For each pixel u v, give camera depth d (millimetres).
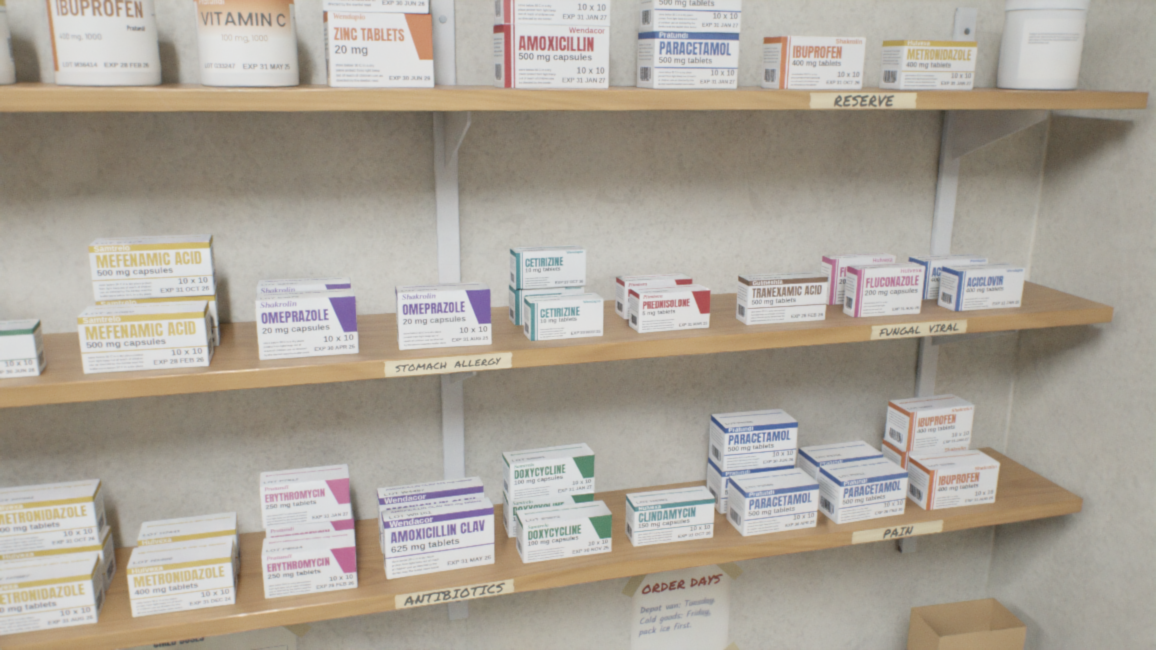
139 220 1042
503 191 1146
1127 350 1233
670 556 1108
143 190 1036
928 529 1205
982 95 1066
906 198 1304
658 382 1270
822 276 1105
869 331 1105
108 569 1028
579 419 1252
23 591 934
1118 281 1239
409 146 1102
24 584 933
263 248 1086
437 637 1276
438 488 1111
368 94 884
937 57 1105
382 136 1091
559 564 1085
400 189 1112
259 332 938
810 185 1258
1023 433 1424
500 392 1211
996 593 1504
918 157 1293
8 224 1008
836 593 1446
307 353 957
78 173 1014
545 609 1311
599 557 1101
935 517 1209
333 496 1066
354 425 1169
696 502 1132
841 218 1284
